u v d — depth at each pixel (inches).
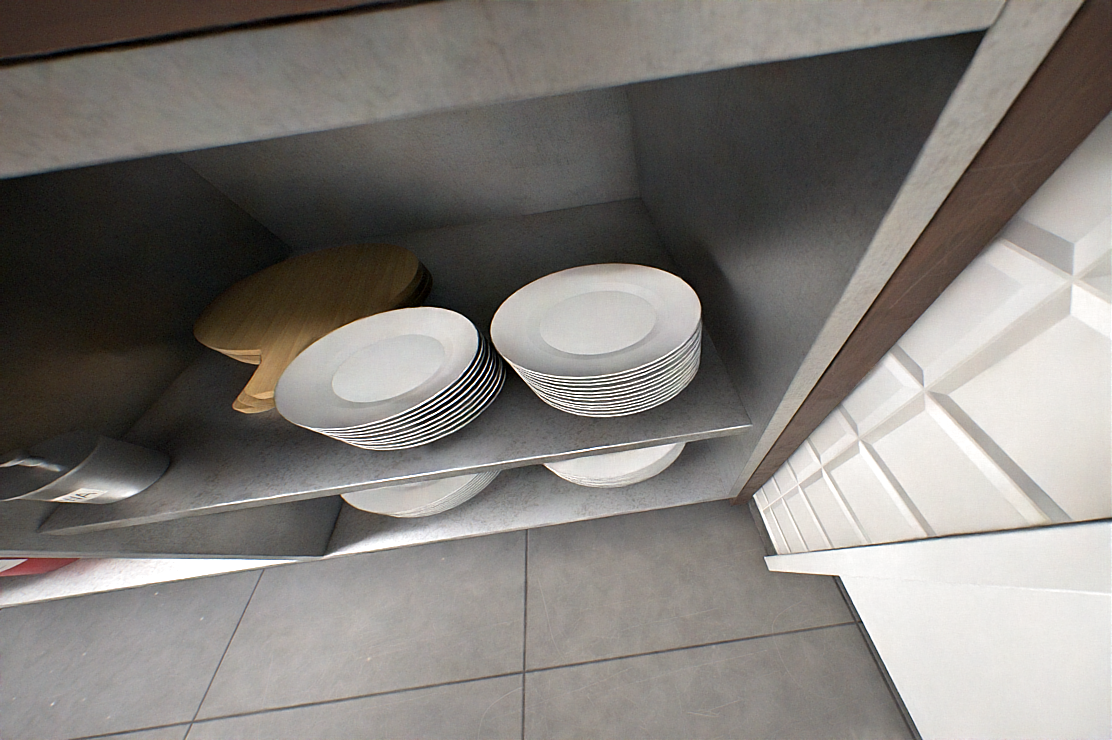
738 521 30.24
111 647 28.70
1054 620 11.20
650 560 28.94
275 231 28.58
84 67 2.76
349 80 3.04
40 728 25.69
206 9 2.21
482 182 27.35
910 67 4.19
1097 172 4.65
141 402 18.70
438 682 25.14
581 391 12.94
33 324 15.93
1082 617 10.35
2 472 13.60
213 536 20.18
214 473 15.67
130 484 14.99
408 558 30.96
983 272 6.41
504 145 25.28
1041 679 12.19
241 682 26.29
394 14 2.73
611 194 29.60
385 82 3.08
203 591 30.86
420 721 23.87
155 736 24.74
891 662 22.21
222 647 27.91
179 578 25.97
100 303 18.15
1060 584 5.94
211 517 20.31
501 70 3.11
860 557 12.54
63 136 3.11
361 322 16.82
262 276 24.22
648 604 26.95
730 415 14.97
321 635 27.77
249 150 23.52
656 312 14.37
